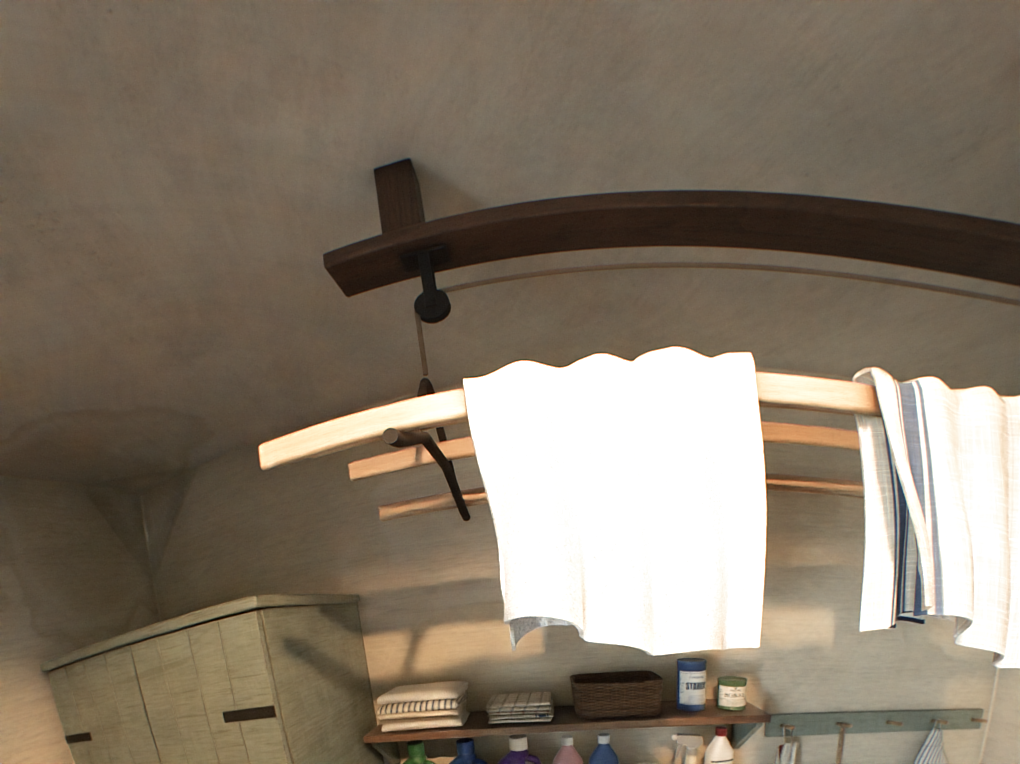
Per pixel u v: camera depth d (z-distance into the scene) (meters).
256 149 0.277
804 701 1.255
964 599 0.254
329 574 1.443
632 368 0.297
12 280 0.327
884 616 0.340
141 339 0.604
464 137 0.302
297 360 0.867
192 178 0.293
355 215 0.434
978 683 1.035
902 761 1.220
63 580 1.166
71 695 1.127
